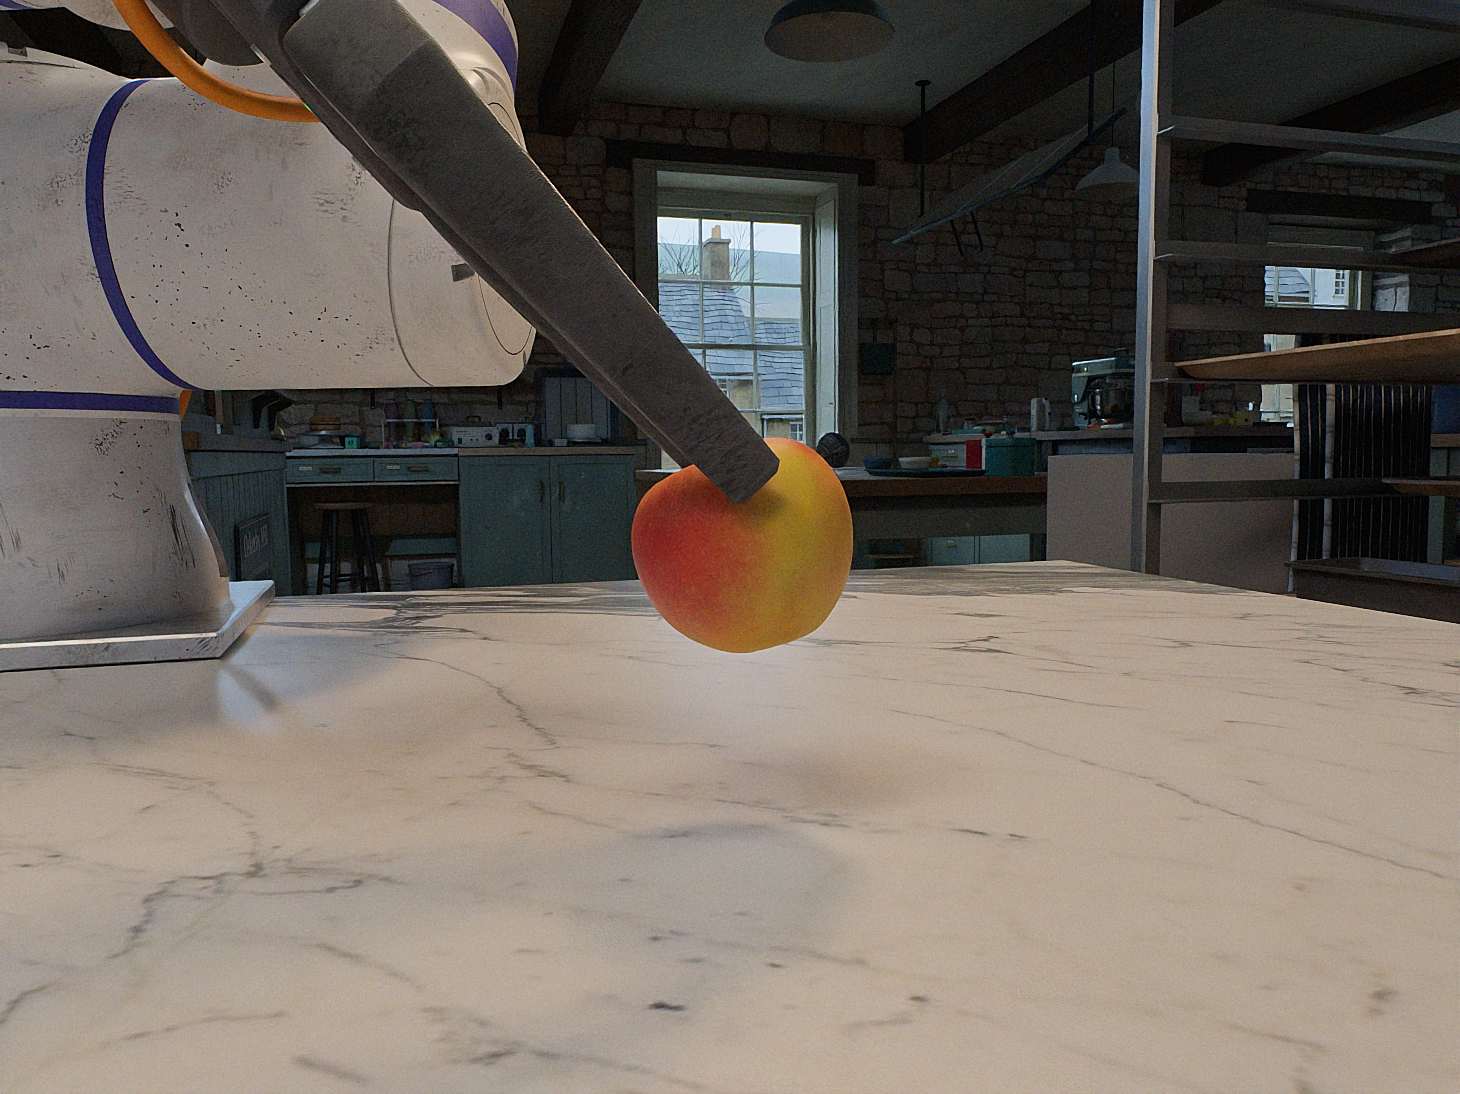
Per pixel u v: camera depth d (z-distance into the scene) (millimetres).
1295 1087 162
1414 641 526
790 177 6550
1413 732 361
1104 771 321
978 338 7099
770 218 7016
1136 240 7393
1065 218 7215
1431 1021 180
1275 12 5085
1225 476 1742
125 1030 182
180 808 296
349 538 5922
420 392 6079
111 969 203
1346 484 1278
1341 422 1324
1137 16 4657
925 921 220
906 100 6311
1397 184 8029
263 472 3220
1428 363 984
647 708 406
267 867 253
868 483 2476
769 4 4932
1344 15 1244
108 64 5266
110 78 528
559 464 5660
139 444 558
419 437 6105
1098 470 1822
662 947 210
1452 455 3331
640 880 243
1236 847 259
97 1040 179
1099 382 5358
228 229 481
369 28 226
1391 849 257
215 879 246
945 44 5443
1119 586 745
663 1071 168
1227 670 463
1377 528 1357
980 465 2986
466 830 276
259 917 226
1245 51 5584
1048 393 7295
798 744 354
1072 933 214
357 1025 182
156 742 365
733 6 4950
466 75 501
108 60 5277
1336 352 976
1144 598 685
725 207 6843
